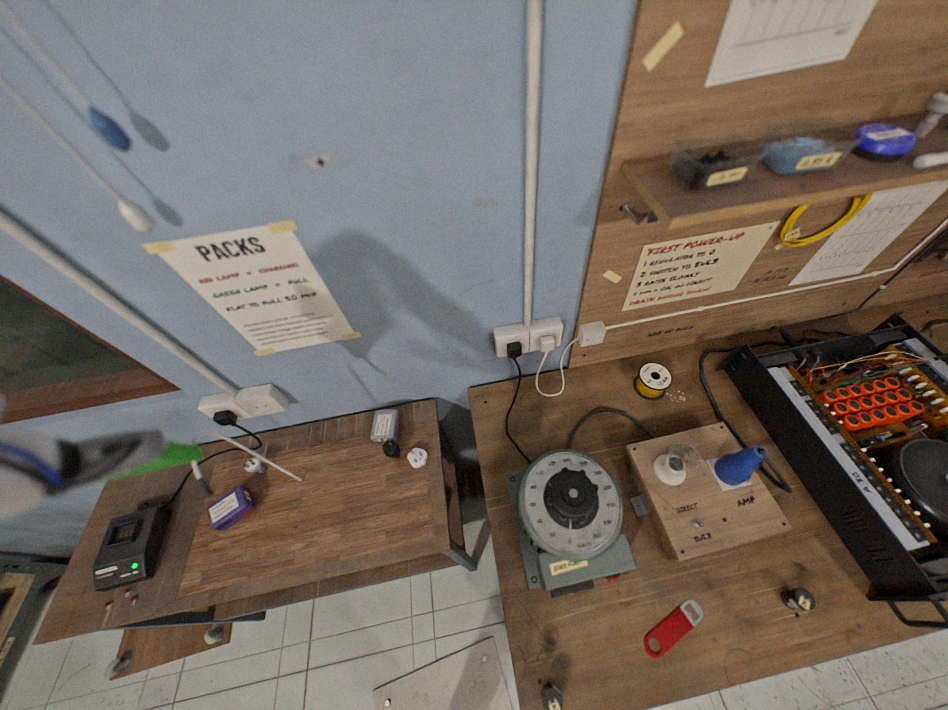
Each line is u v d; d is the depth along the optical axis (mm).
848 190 512
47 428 884
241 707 1312
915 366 907
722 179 507
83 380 887
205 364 813
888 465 804
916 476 765
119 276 605
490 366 1048
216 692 1341
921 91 598
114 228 542
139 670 1379
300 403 1011
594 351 1058
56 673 1404
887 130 544
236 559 872
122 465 363
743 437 952
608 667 701
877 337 970
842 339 961
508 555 824
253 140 486
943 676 1247
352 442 1033
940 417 874
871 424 877
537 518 723
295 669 1366
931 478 761
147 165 486
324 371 917
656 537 827
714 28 470
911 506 758
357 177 551
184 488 986
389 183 568
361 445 1026
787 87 550
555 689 650
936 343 1085
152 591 844
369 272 698
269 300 703
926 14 506
